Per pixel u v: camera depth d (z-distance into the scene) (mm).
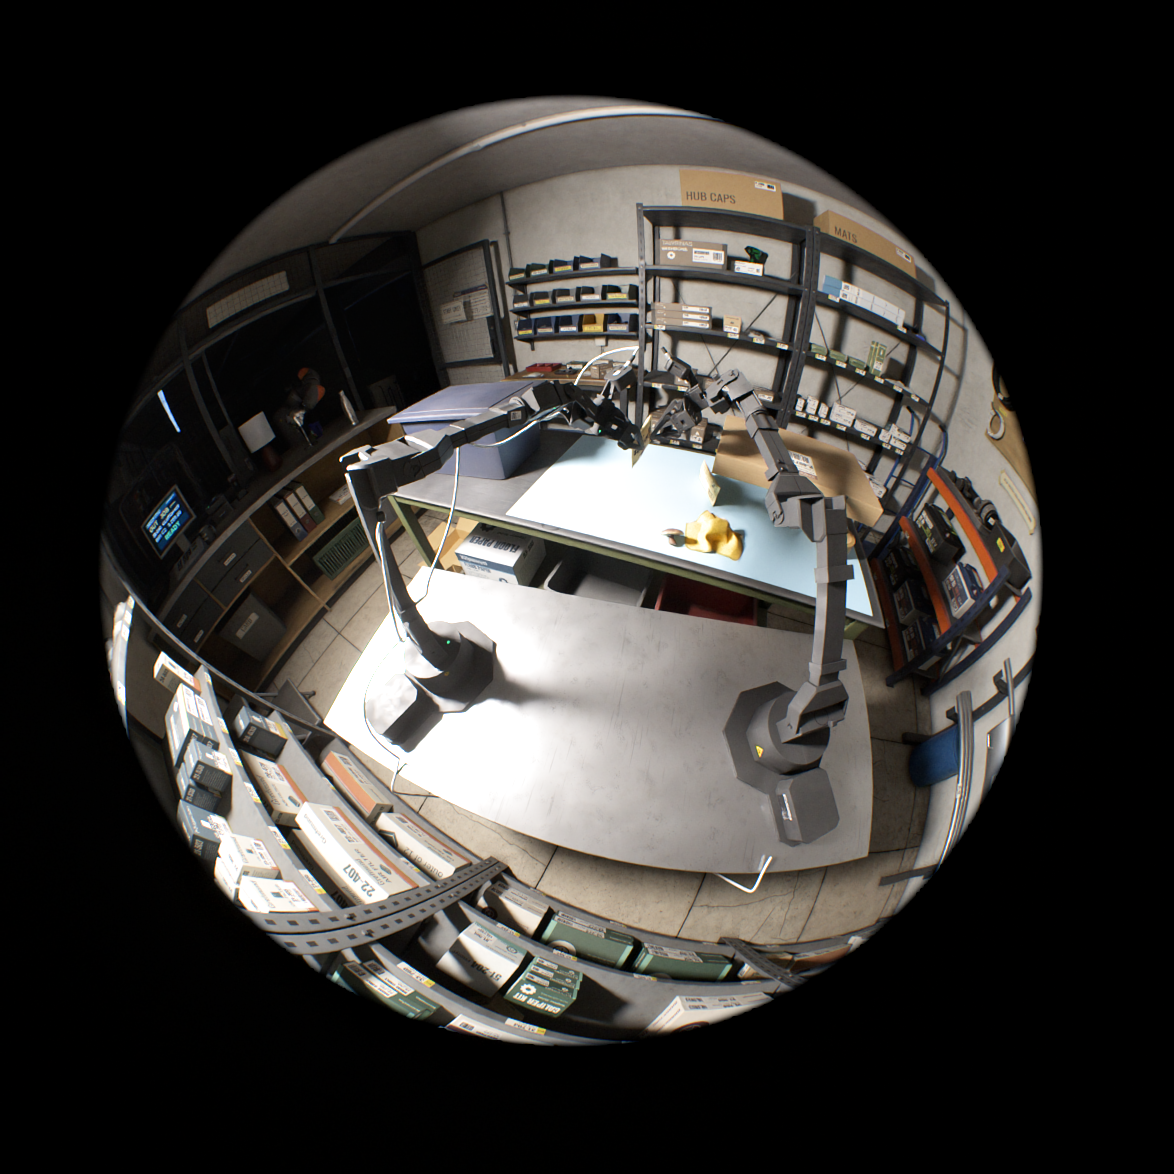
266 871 176
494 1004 190
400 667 575
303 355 2979
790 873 643
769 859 276
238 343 1785
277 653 1420
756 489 805
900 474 1172
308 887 205
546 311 1894
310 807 471
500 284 1810
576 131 420
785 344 1130
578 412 485
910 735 815
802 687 330
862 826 258
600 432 537
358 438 2039
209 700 420
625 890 744
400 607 406
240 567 1088
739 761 398
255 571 1184
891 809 639
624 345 1896
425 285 1942
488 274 1595
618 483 859
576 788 410
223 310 583
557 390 413
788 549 631
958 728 509
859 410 1375
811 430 1684
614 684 527
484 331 2194
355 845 464
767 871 269
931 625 917
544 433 1165
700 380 1711
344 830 493
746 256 1070
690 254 1005
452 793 407
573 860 845
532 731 479
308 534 1583
